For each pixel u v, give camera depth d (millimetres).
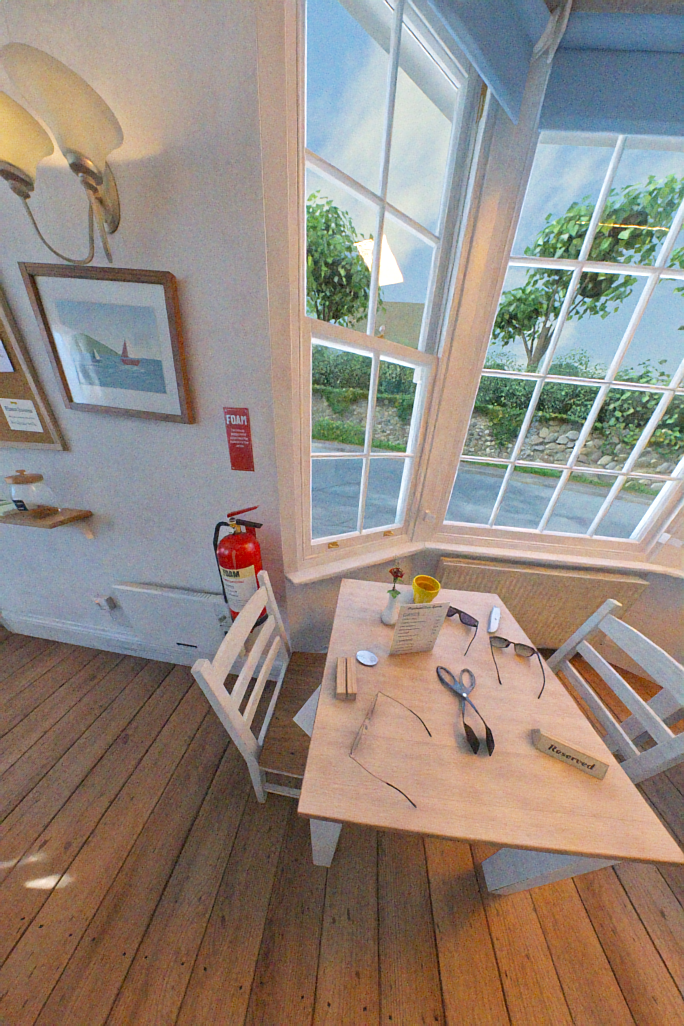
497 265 785
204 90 412
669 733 535
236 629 596
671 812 845
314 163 543
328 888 671
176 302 559
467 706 551
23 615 1293
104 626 1255
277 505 808
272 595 813
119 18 379
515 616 1342
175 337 583
